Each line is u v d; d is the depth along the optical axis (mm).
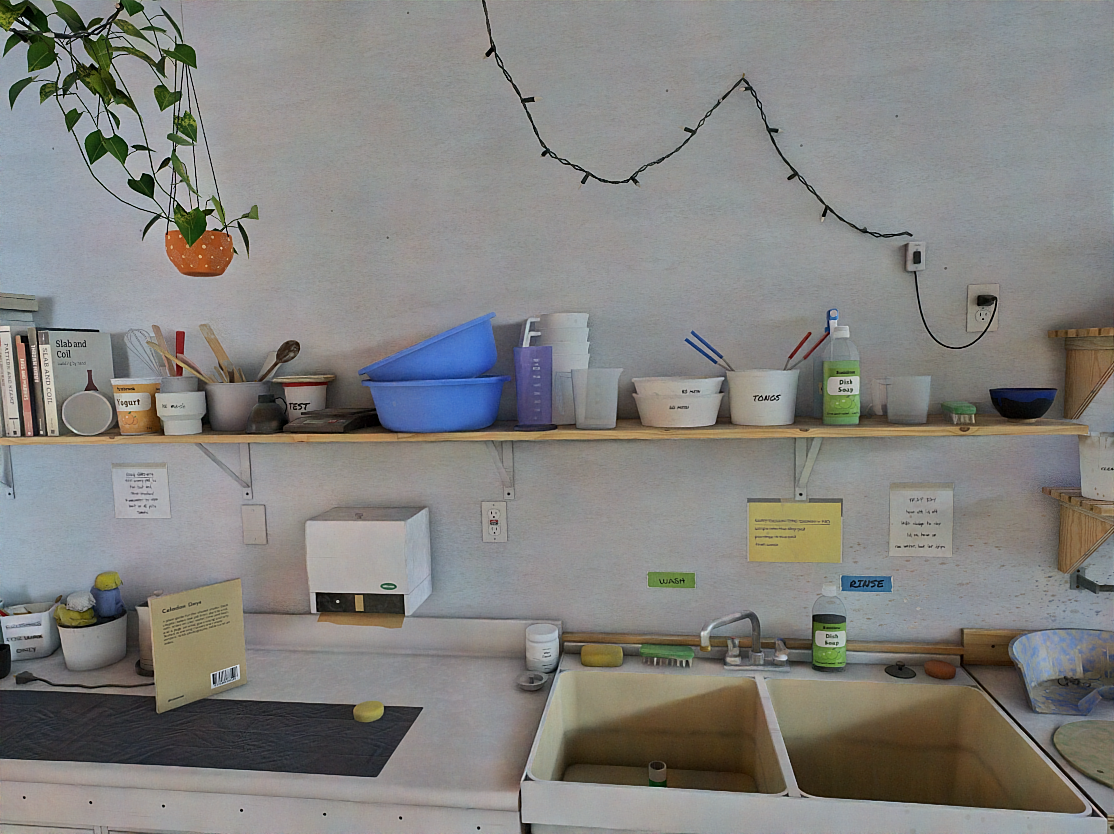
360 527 1892
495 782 1443
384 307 2015
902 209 1802
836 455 1882
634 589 1994
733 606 1960
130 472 2176
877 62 1777
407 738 1618
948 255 1797
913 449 1854
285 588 2143
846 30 1780
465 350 1690
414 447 2043
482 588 2056
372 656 2066
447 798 1415
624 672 1874
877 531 1887
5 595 2281
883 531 1885
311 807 1477
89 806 1552
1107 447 1610
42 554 2248
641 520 1972
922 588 1885
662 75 1851
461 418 1700
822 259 1840
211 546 2164
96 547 2219
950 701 1763
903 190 1797
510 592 2046
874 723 1792
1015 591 1854
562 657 1974
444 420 1686
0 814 1586
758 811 1344
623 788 1377
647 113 1865
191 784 1492
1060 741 1491
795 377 1689
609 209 1902
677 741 1865
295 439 1770
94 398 1891
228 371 1841
